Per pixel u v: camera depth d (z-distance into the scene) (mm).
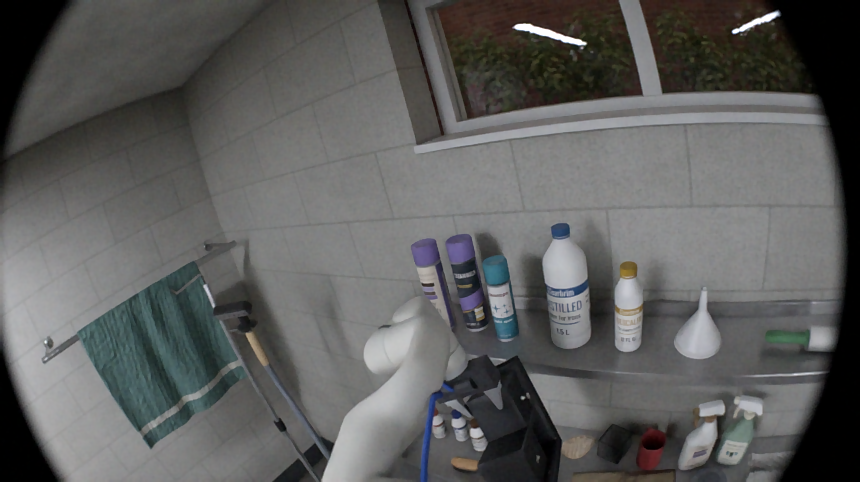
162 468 1449
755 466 607
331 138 1167
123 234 1427
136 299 1239
